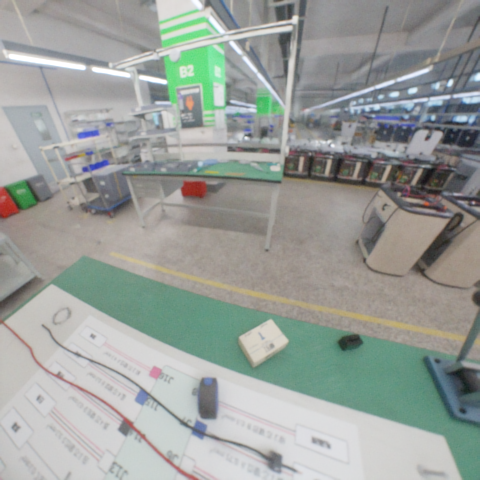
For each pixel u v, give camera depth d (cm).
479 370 26.7
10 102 311.0
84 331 45.5
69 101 416.0
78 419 29.7
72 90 415.4
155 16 455.9
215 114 263.4
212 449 26.3
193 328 47.7
